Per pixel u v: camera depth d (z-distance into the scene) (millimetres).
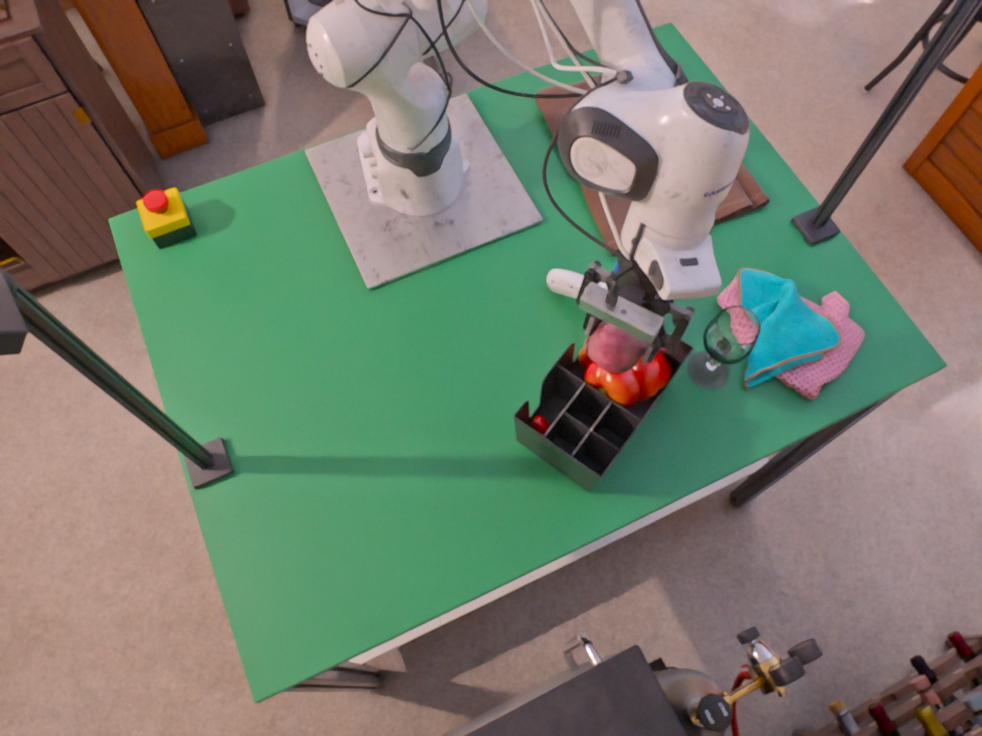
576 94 813
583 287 876
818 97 2563
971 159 2191
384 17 889
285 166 1280
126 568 1881
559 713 937
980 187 2201
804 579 1869
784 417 1082
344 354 1126
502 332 1142
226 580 984
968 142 2177
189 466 1039
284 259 1199
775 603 1845
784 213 1238
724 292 1154
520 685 1766
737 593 1855
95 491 1967
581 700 944
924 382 2101
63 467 1995
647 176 692
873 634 1812
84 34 2701
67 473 1988
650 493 1034
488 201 1236
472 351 1128
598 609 1840
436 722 1731
